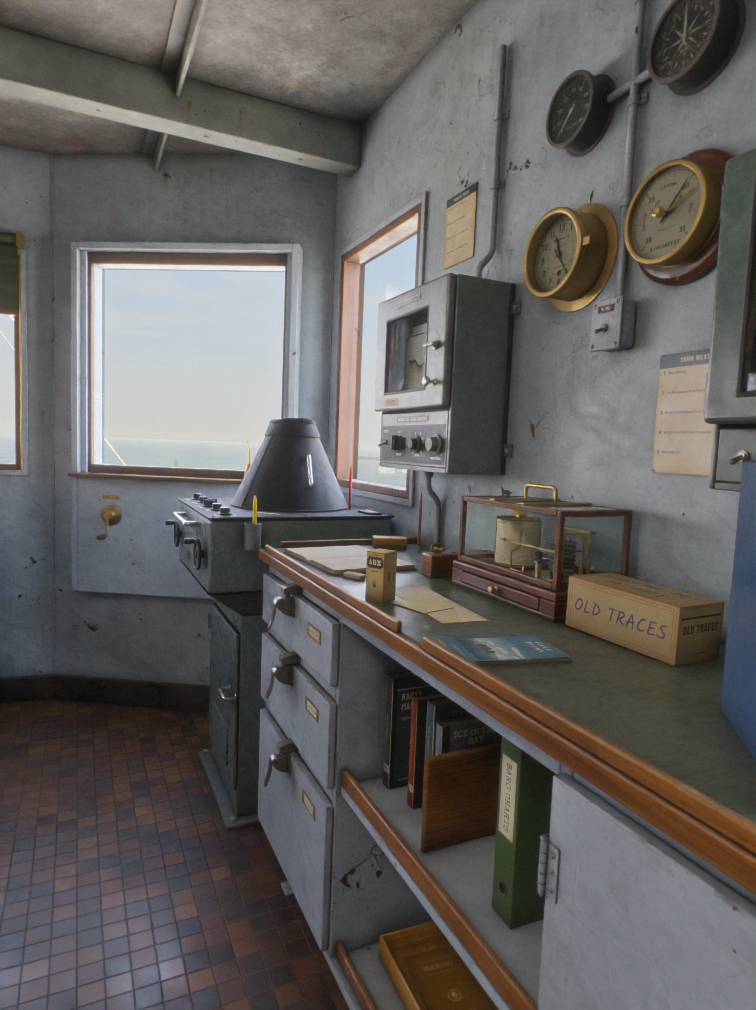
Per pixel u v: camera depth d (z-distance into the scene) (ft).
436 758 3.575
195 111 6.815
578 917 2.122
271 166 8.459
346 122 7.539
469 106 5.546
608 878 2.001
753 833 1.539
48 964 4.662
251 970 4.679
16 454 8.932
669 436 3.666
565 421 4.461
